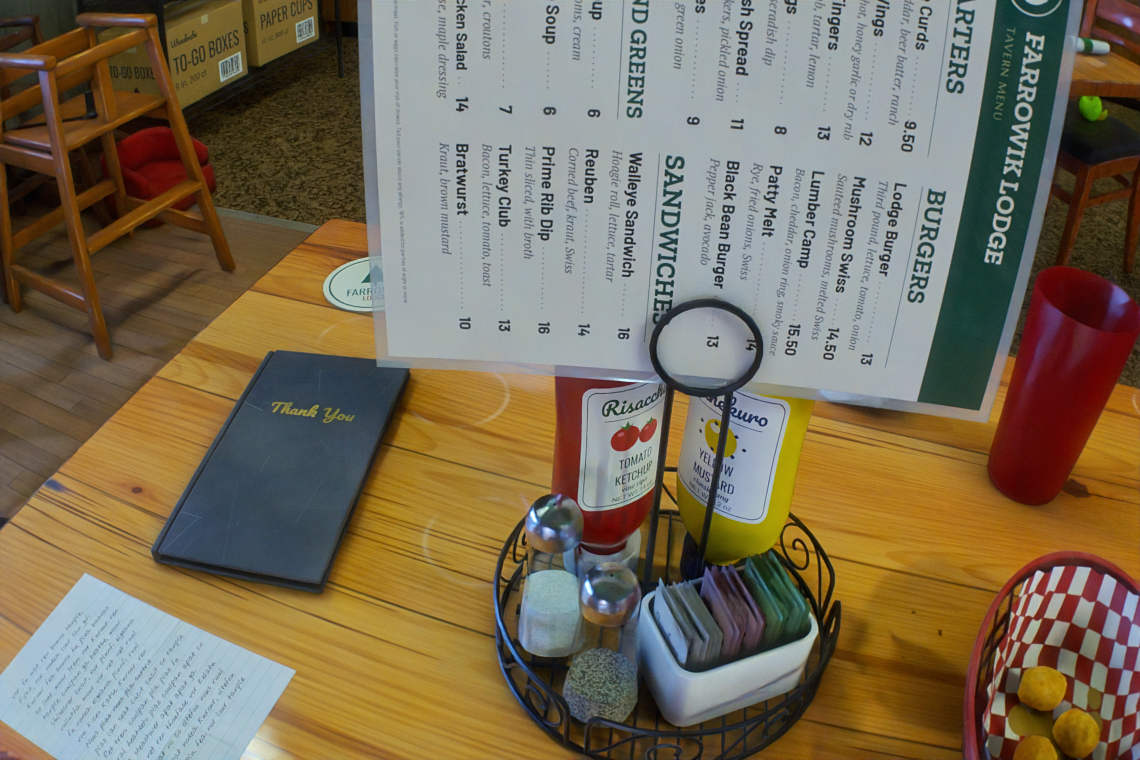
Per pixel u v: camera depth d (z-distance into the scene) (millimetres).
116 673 473
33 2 2484
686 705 444
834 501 614
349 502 585
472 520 595
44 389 1905
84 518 574
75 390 1906
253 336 761
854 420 687
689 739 421
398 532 583
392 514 597
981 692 474
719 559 522
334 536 560
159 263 2383
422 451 649
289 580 540
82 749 426
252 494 586
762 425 447
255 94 3544
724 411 422
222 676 481
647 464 493
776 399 435
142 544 560
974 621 523
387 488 616
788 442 453
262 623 516
